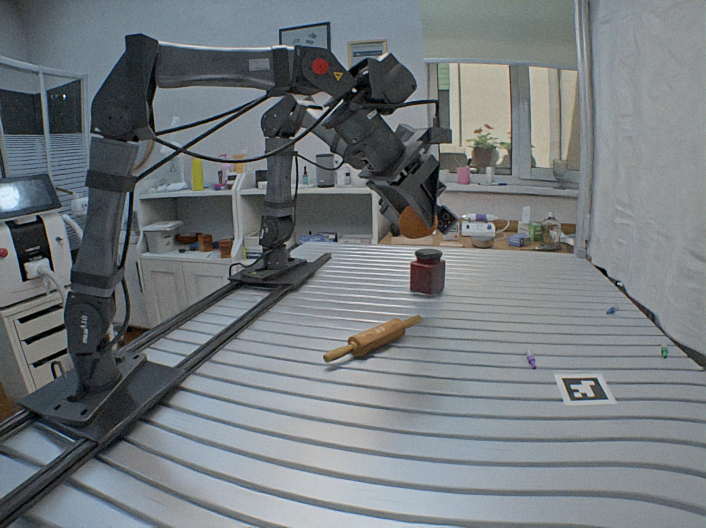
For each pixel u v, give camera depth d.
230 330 0.686
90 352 0.435
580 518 0.279
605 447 0.363
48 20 2.344
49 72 2.060
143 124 0.390
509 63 1.673
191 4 2.024
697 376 0.465
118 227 0.435
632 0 0.742
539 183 1.920
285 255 1.015
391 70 0.495
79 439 0.365
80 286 0.408
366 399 0.515
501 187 1.851
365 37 1.847
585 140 1.106
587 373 0.524
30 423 0.401
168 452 0.395
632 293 0.807
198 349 0.613
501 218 1.805
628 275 0.854
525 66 1.753
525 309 0.791
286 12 1.906
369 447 0.419
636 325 0.662
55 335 1.394
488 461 0.381
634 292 0.798
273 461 0.403
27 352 1.268
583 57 1.029
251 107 0.492
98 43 2.274
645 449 0.346
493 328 0.712
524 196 1.856
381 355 0.634
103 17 2.208
